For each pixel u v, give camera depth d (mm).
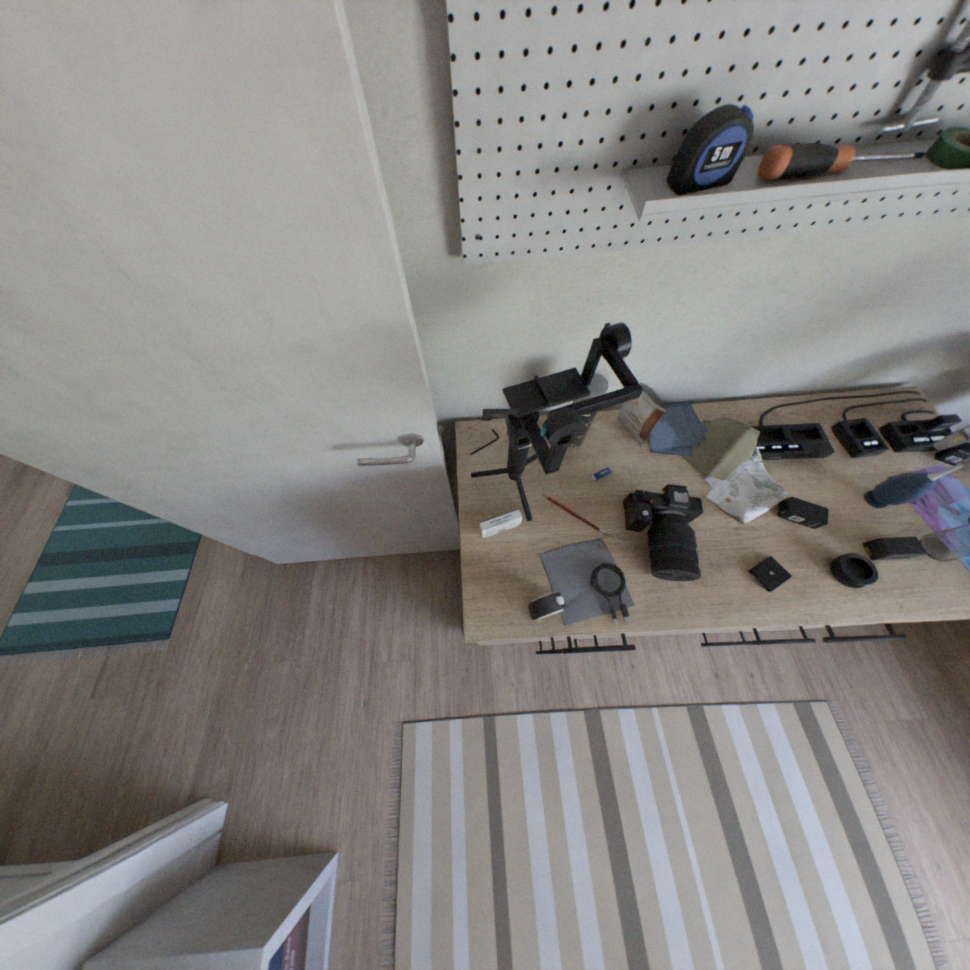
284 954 1153
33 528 1840
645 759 1368
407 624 1589
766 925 1192
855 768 1352
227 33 302
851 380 988
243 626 1610
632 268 652
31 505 1894
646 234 578
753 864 1251
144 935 962
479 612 774
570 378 613
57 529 1828
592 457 932
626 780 1344
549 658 1518
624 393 501
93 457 821
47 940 825
